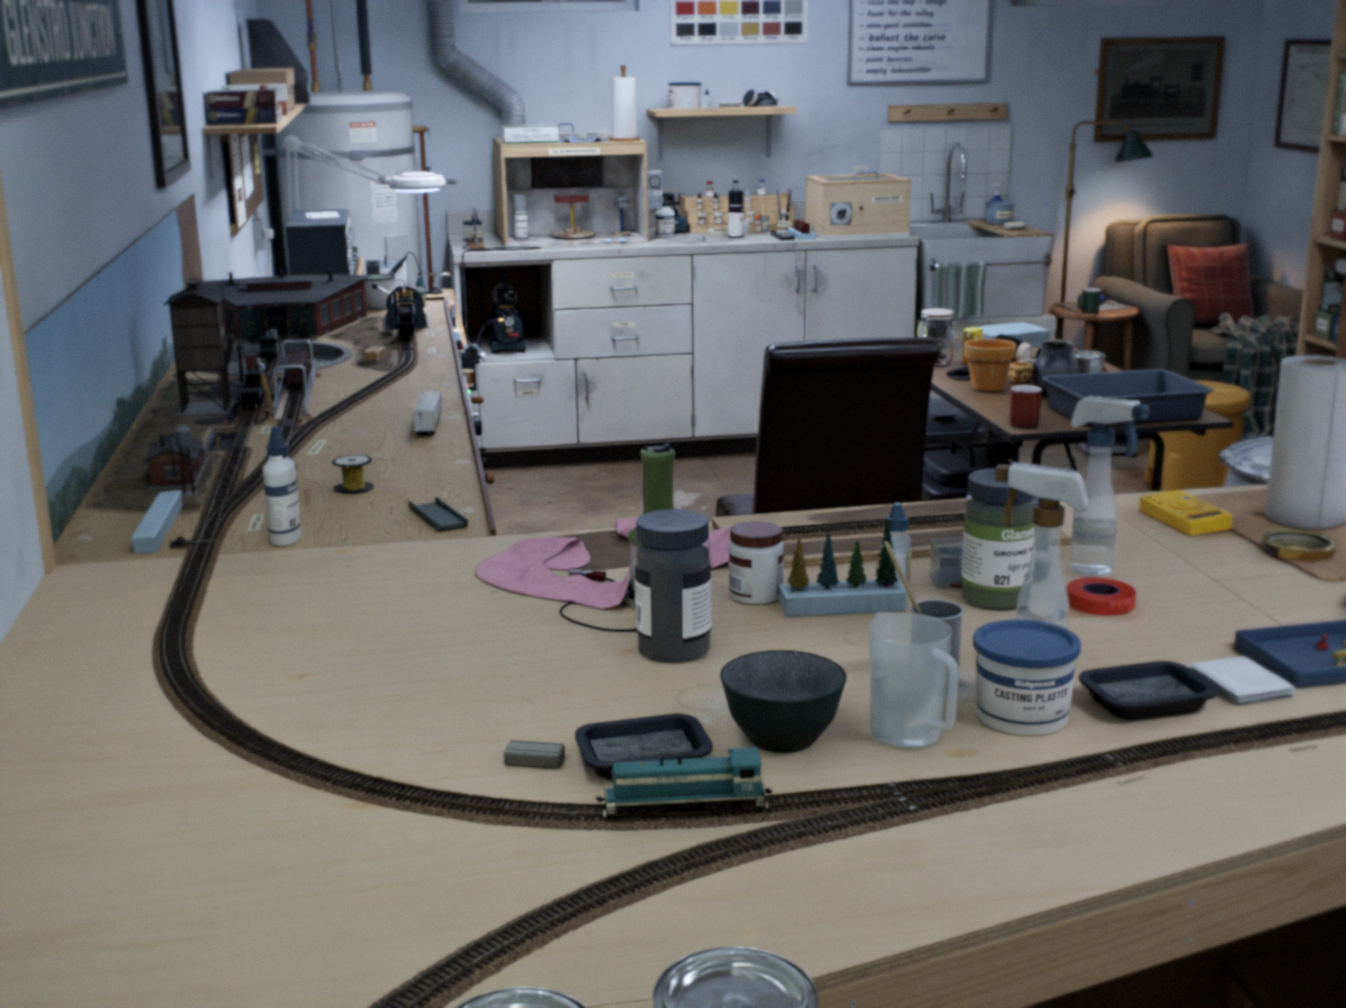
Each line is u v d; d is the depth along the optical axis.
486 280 6.567
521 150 5.969
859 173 6.171
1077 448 6.469
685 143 6.574
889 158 6.744
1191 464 5.685
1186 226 6.818
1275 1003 1.918
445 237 6.513
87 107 2.612
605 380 6.185
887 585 1.872
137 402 2.850
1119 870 1.286
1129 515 2.209
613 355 6.161
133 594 1.946
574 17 6.341
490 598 1.918
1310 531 2.072
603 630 1.812
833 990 1.159
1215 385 5.825
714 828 1.362
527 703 1.618
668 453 1.841
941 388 4.341
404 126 5.914
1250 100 6.966
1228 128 6.987
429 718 1.586
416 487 2.386
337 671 1.705
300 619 1.857
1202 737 1.512
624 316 6.121
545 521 5.598
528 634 1.802
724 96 6.544
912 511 2.199
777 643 1.767
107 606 1.907
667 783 1.361
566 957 1.175
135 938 1.207
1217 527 2.123
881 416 3.699
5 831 1.371
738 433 6.352
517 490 5.978
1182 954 1.315
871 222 6.225
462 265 5.935
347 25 6.195
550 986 1.140
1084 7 6.705
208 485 2.409
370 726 1.569
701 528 1.684
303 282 3.662
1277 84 6.782
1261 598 1.886
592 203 6.351
